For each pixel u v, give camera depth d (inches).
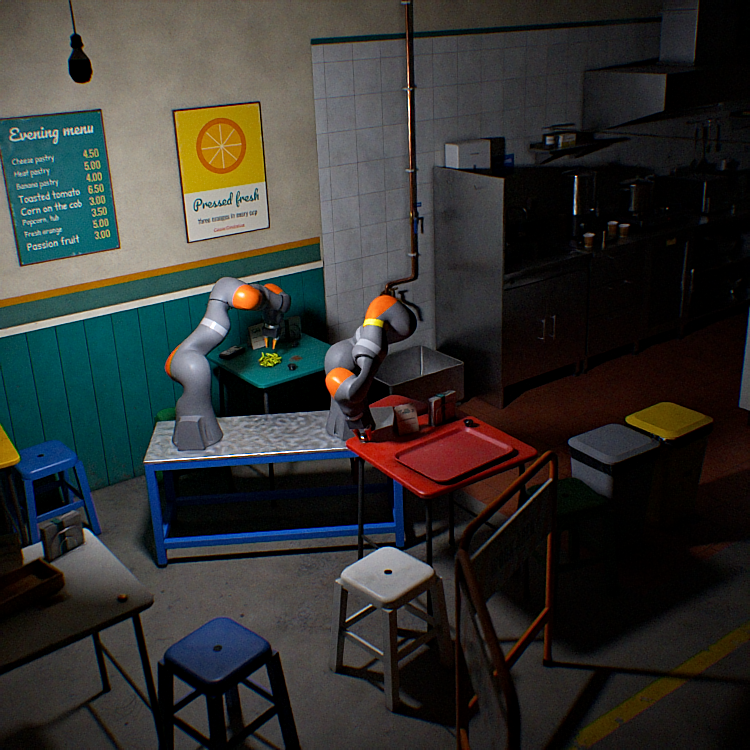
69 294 185.93
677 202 278.23
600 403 232.25
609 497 162.11
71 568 121.91
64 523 124.34
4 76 168.12
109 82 179.38
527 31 237.46
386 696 133.49
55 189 178.34
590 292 241.72
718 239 290.14
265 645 121.48
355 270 225.83
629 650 143.73
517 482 119.31
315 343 200.87
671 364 254.86
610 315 249.09
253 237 207.04
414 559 138.85
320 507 189.37
